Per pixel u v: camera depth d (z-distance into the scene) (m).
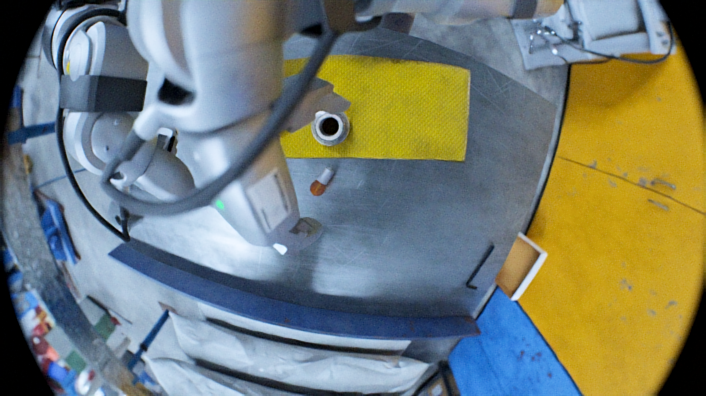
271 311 0.375
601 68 0.638
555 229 1.042
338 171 0.321
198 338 0.391
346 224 0.350
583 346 0.585
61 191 1.113
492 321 1.406
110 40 0.052
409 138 0.304
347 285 0.395
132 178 0.108
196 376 0.299
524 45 0.908
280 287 0.396
